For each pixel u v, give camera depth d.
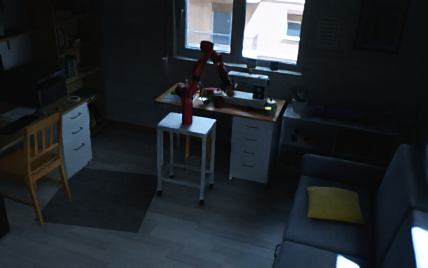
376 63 3.965
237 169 4.109
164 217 3.622
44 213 3.603
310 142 4.243
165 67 4.617
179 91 4.099
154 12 4.475
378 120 3.900
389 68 3.946
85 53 4.849
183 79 4.690
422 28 3.722
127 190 3.969
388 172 3.167
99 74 4.906
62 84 3.993
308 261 2.590
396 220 2.568
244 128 3.901
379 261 2.660
